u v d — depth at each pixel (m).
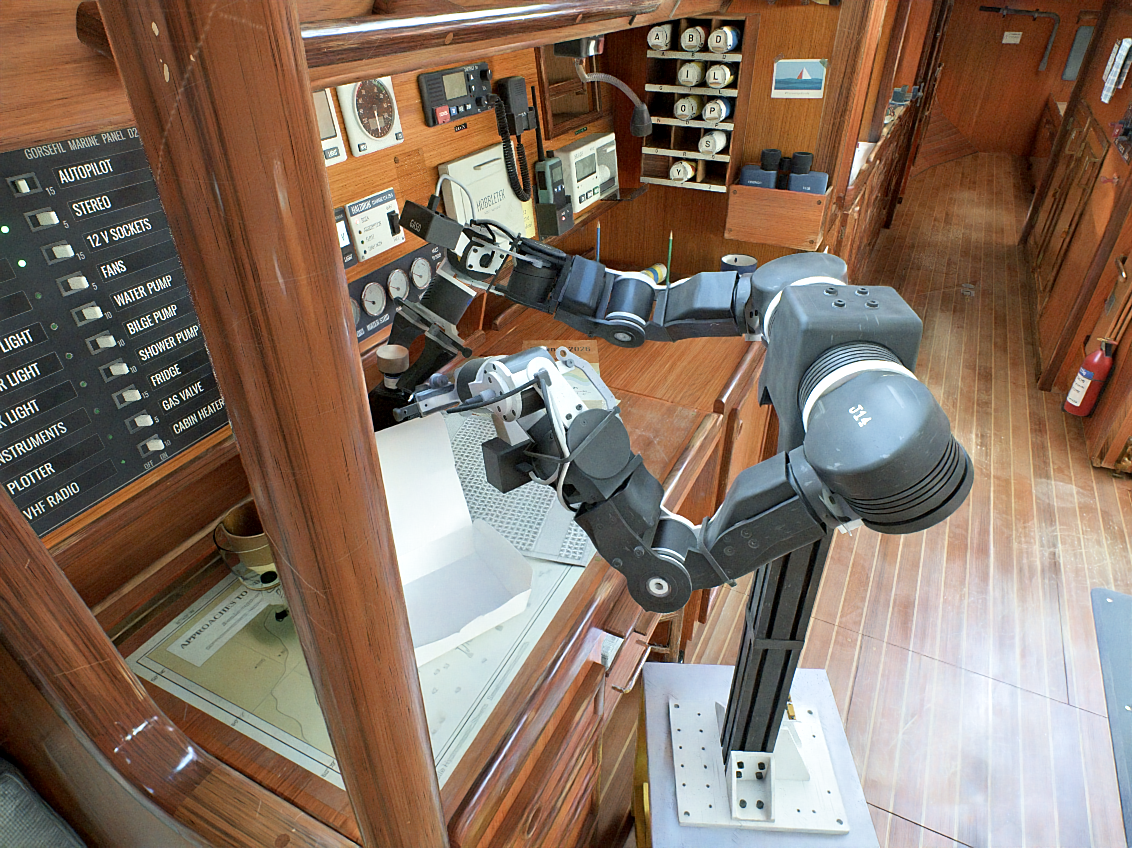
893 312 0.646
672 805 1.037
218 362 0.186
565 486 0.674
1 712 0.637
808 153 1.501
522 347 1.387
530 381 0.601
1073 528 2.232
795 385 0.660
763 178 1.538
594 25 0.997
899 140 3.661
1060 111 5.701
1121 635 1.876
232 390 0.189
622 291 0.924
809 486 0.573
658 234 1.785
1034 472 2.476
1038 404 2.850
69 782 0.654
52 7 0.380
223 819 0.470
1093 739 1.631
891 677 1.775
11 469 0.666
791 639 0.901
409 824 0.312
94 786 0.608
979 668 1.796
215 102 0.149
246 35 0.146
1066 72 5.936
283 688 0.781
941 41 4.561
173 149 0.154
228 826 0.466
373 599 0.238
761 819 1.004
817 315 0.642
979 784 1.545
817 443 0.574
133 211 0.731
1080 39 5.795
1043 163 5.155
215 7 0.141
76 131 0.441
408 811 0.307
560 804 0.906
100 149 0.694
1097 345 2.617
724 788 1.048
